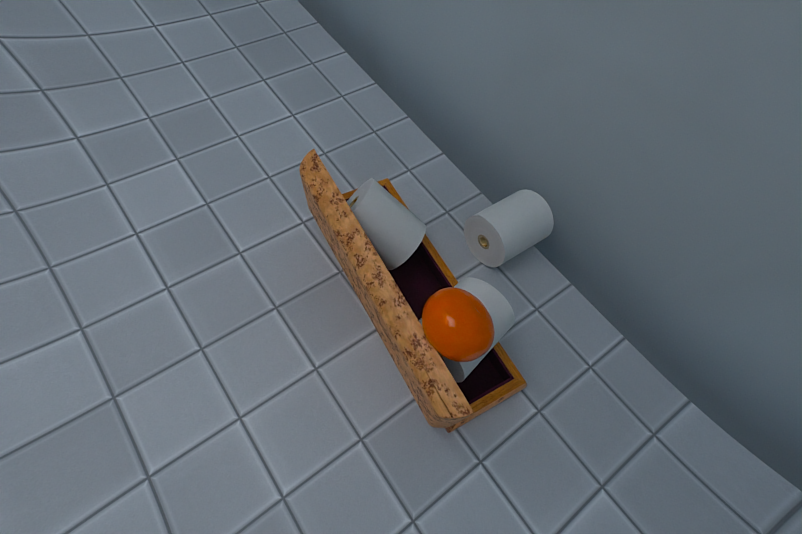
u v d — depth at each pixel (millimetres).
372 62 749
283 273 492
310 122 610
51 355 425
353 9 719
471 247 527
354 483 397
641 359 487
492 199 663
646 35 388
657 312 517
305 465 400
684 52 374
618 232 504
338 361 449
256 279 485
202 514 375
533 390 457
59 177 522
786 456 502
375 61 740
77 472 383
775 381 459
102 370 422
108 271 471
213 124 589
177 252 491
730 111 370
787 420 476
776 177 371
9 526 368
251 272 488
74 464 385
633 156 444
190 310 460
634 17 390
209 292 471
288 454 403
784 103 351
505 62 517
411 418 429
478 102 586
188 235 503
